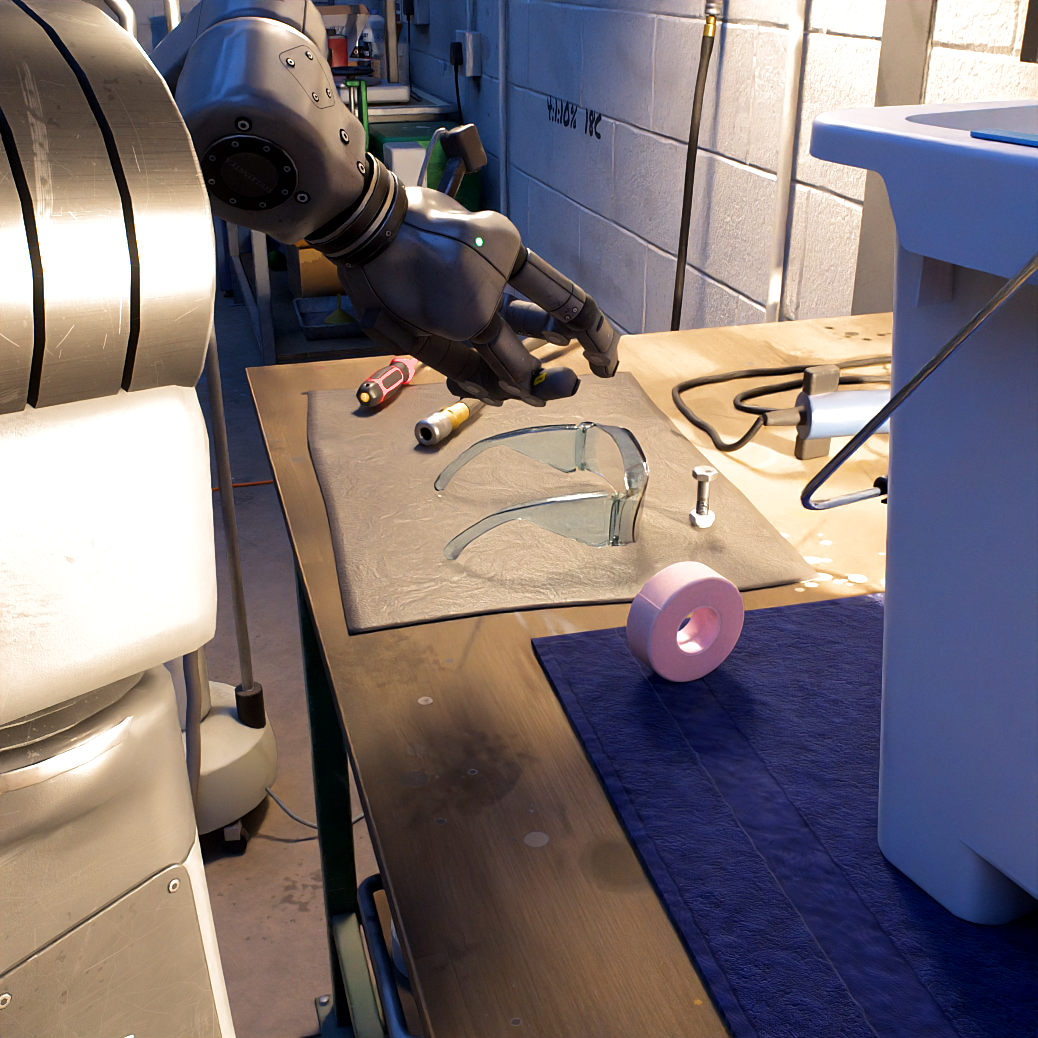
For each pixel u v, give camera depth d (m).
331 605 0.836
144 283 0.254
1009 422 0.457
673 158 2.172
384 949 0.699
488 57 3.253
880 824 0.592
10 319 0.233
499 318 0.706
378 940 0.704
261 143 0.599
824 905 0.565
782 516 0.966
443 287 0.679
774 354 1.353
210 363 1.724
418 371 1.301
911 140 0.437
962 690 0.515
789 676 0.743
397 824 0.626
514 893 0.580
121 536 0.267
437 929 0.559
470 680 0.750
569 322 0.748
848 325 1.457
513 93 3.071
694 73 2.045
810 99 1.698
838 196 1.662
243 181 0.617
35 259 0.234
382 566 0.885
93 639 0.267
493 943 0.551
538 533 0.935
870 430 0.475
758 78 1.834
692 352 1.360
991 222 0.413
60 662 0.261
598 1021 0.511
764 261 1.884
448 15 3.615
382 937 0.707
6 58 0.237
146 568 0.274
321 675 1.412
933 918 0.557
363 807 0.662
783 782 0.649
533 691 0.738
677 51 2.099
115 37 0.261
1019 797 0.501
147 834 0.303
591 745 0.679
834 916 0.559
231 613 2.673
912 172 0.439
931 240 0.437
